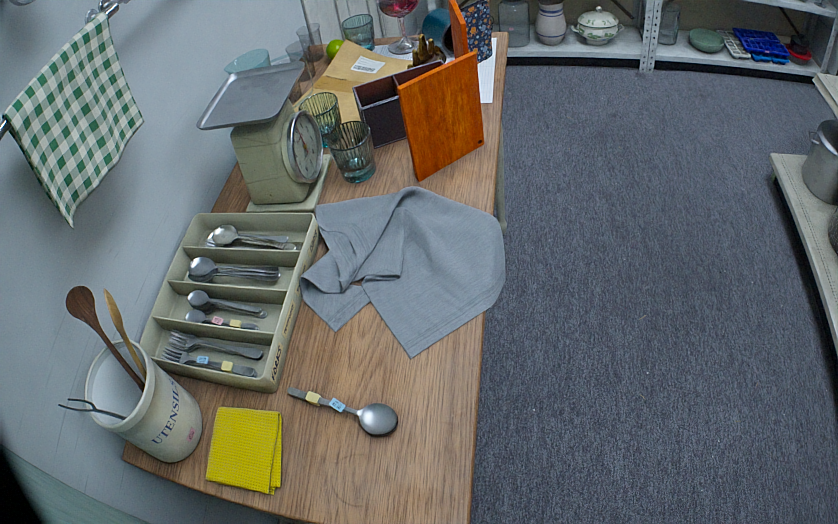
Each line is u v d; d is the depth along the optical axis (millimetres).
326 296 766
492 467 1285
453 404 648
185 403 579
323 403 634
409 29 2547
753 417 1317
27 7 363
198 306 730
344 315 743
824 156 1562
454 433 621
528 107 2329
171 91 768
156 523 607
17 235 406
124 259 656
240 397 648
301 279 755
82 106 471
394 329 725
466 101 891
